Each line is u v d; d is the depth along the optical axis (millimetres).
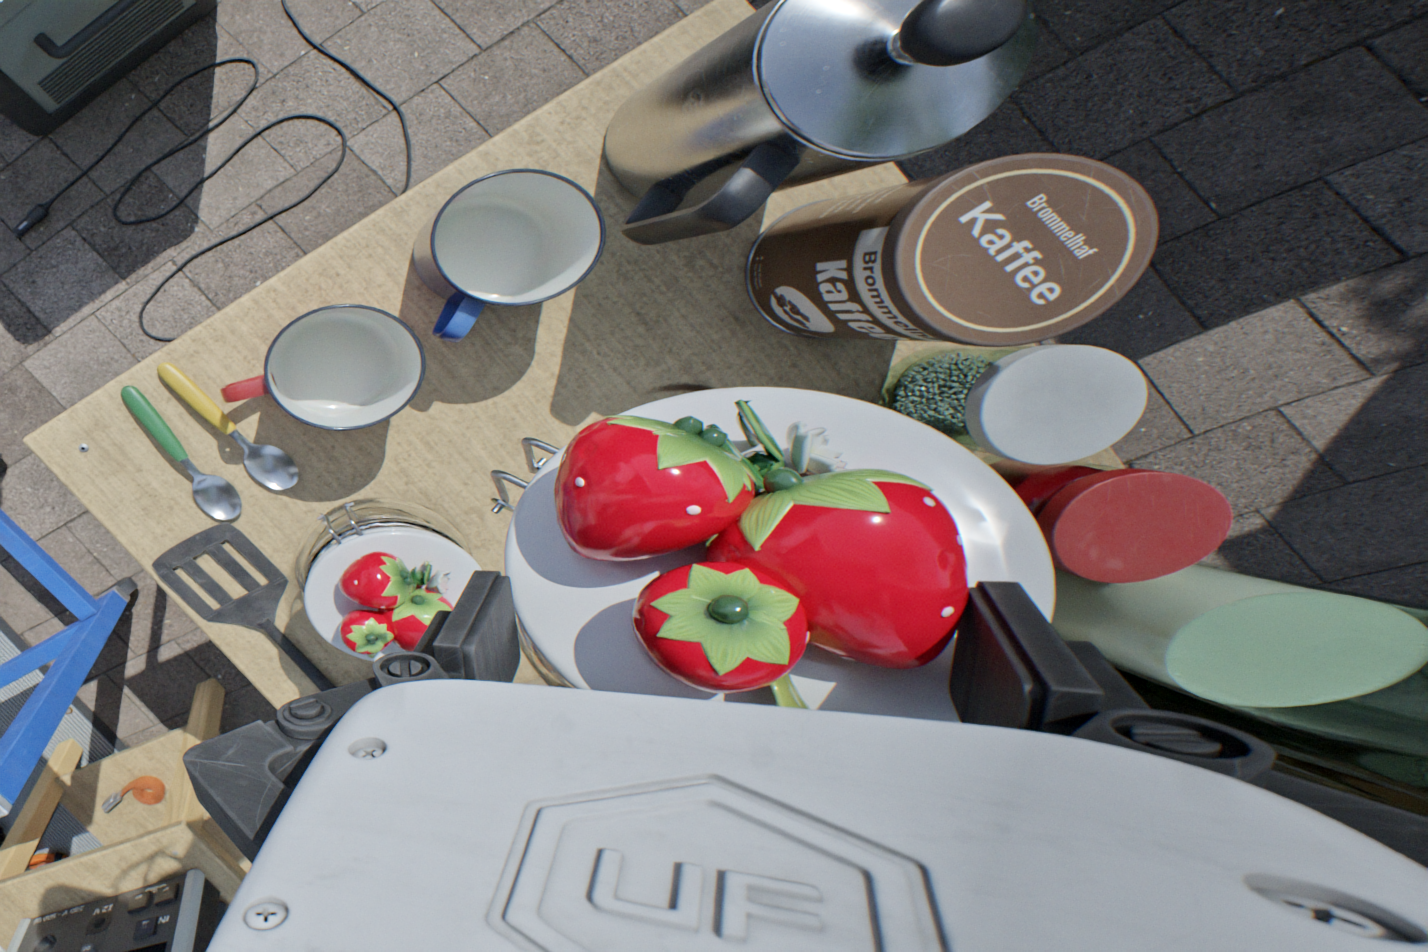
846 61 243
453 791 93
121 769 1326
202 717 1245
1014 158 265
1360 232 755
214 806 135
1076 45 776
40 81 1003
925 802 67
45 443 573
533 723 100
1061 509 327
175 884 913
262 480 528
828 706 130
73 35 930
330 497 523
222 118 1117
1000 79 233
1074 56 780
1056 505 330
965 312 287
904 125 246
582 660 159
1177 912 51
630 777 85
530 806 87
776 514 123
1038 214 268
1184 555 314
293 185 1122
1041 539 119
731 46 279
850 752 77
